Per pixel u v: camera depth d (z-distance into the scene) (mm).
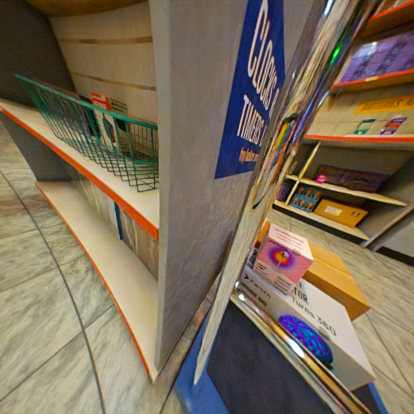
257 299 373
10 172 1165
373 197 1268
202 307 557
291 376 346
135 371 406
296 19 235
